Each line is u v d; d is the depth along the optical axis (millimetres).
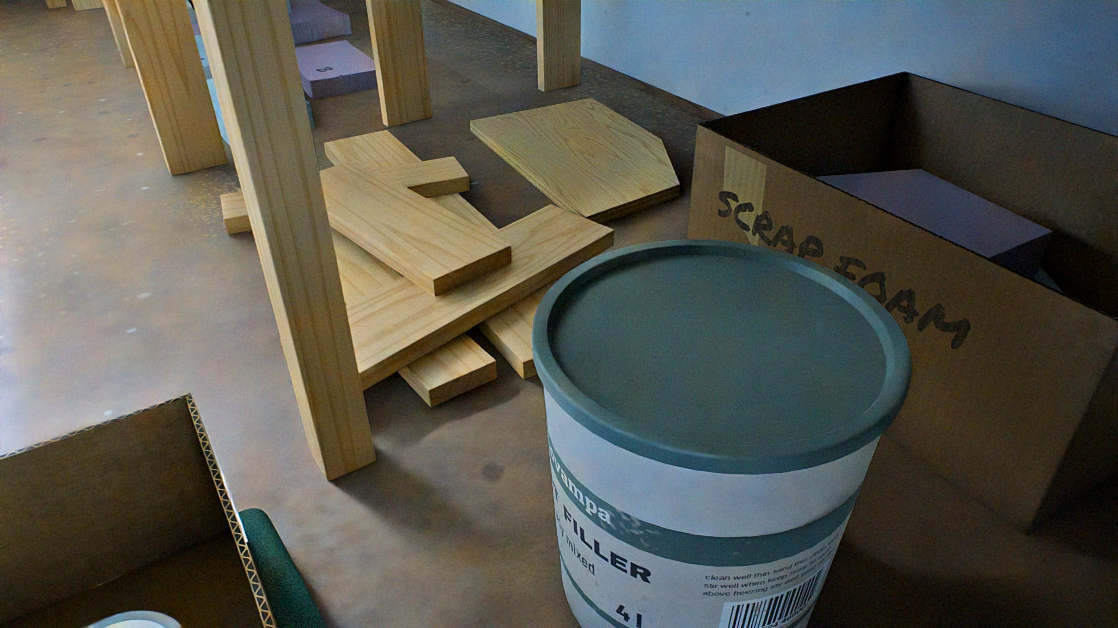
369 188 839
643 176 955
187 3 1504
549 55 1236
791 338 391
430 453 588
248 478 569
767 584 378
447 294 699
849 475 353
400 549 515
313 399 523
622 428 330
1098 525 525
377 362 619
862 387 359
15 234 882
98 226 896
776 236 631
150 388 655
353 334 650
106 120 1178
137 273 809
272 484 564
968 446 534
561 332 397
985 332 496
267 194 440
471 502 548
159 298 769
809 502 347
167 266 820
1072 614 470
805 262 441
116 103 1240
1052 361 464
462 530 528
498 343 686
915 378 555
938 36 824
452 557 509
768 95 1045
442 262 708
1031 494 504
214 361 685
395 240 743
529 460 581
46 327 730
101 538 435
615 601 411
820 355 379
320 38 1533
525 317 702
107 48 1499
